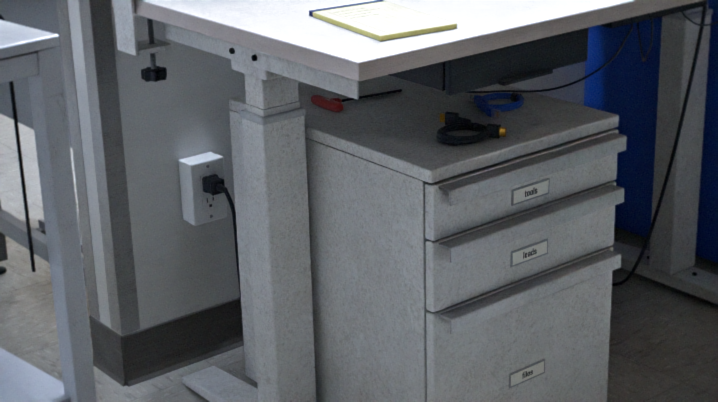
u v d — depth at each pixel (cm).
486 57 187.6
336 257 213.1
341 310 215.6
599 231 216.5
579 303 218.0
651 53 289.3
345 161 204.9
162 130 238.7
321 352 223.4
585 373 223.9
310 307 217.8
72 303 192.7
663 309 272.8
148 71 221.2
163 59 235.1
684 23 260.5
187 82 239.4
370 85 232.8
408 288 200.0
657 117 271.4
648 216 301.1
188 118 241.5
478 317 199.4
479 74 187.6
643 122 295.7
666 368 248.7
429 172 189.5
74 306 193.1
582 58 200.3
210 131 245.3
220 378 243.2
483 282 202.0
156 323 248.8
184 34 212.8
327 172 209.4
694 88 267.3
